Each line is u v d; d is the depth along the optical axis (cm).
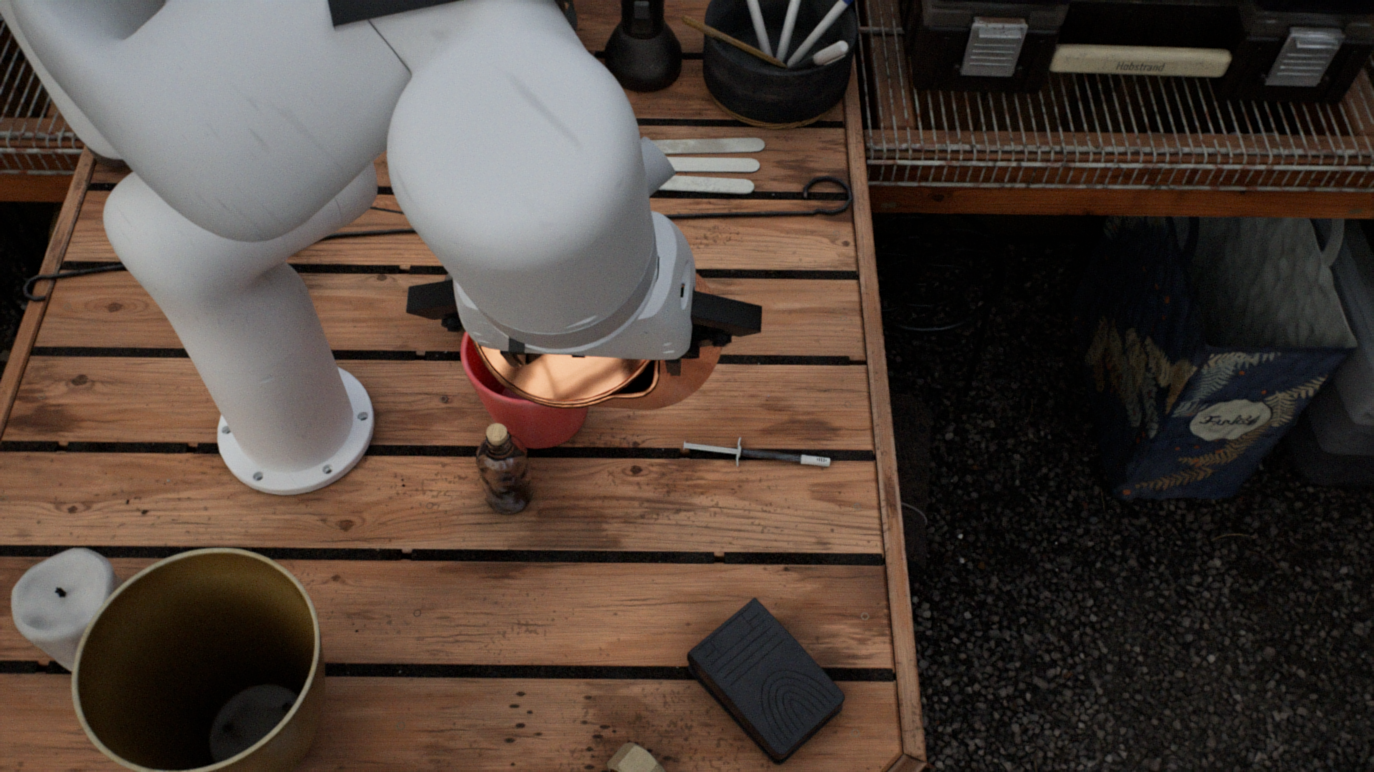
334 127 38.0
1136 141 127.7
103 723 79.1
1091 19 126.4
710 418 107.3
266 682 93.4
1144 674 180.2
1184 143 127.7
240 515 101.7
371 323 112.2
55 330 111.3
